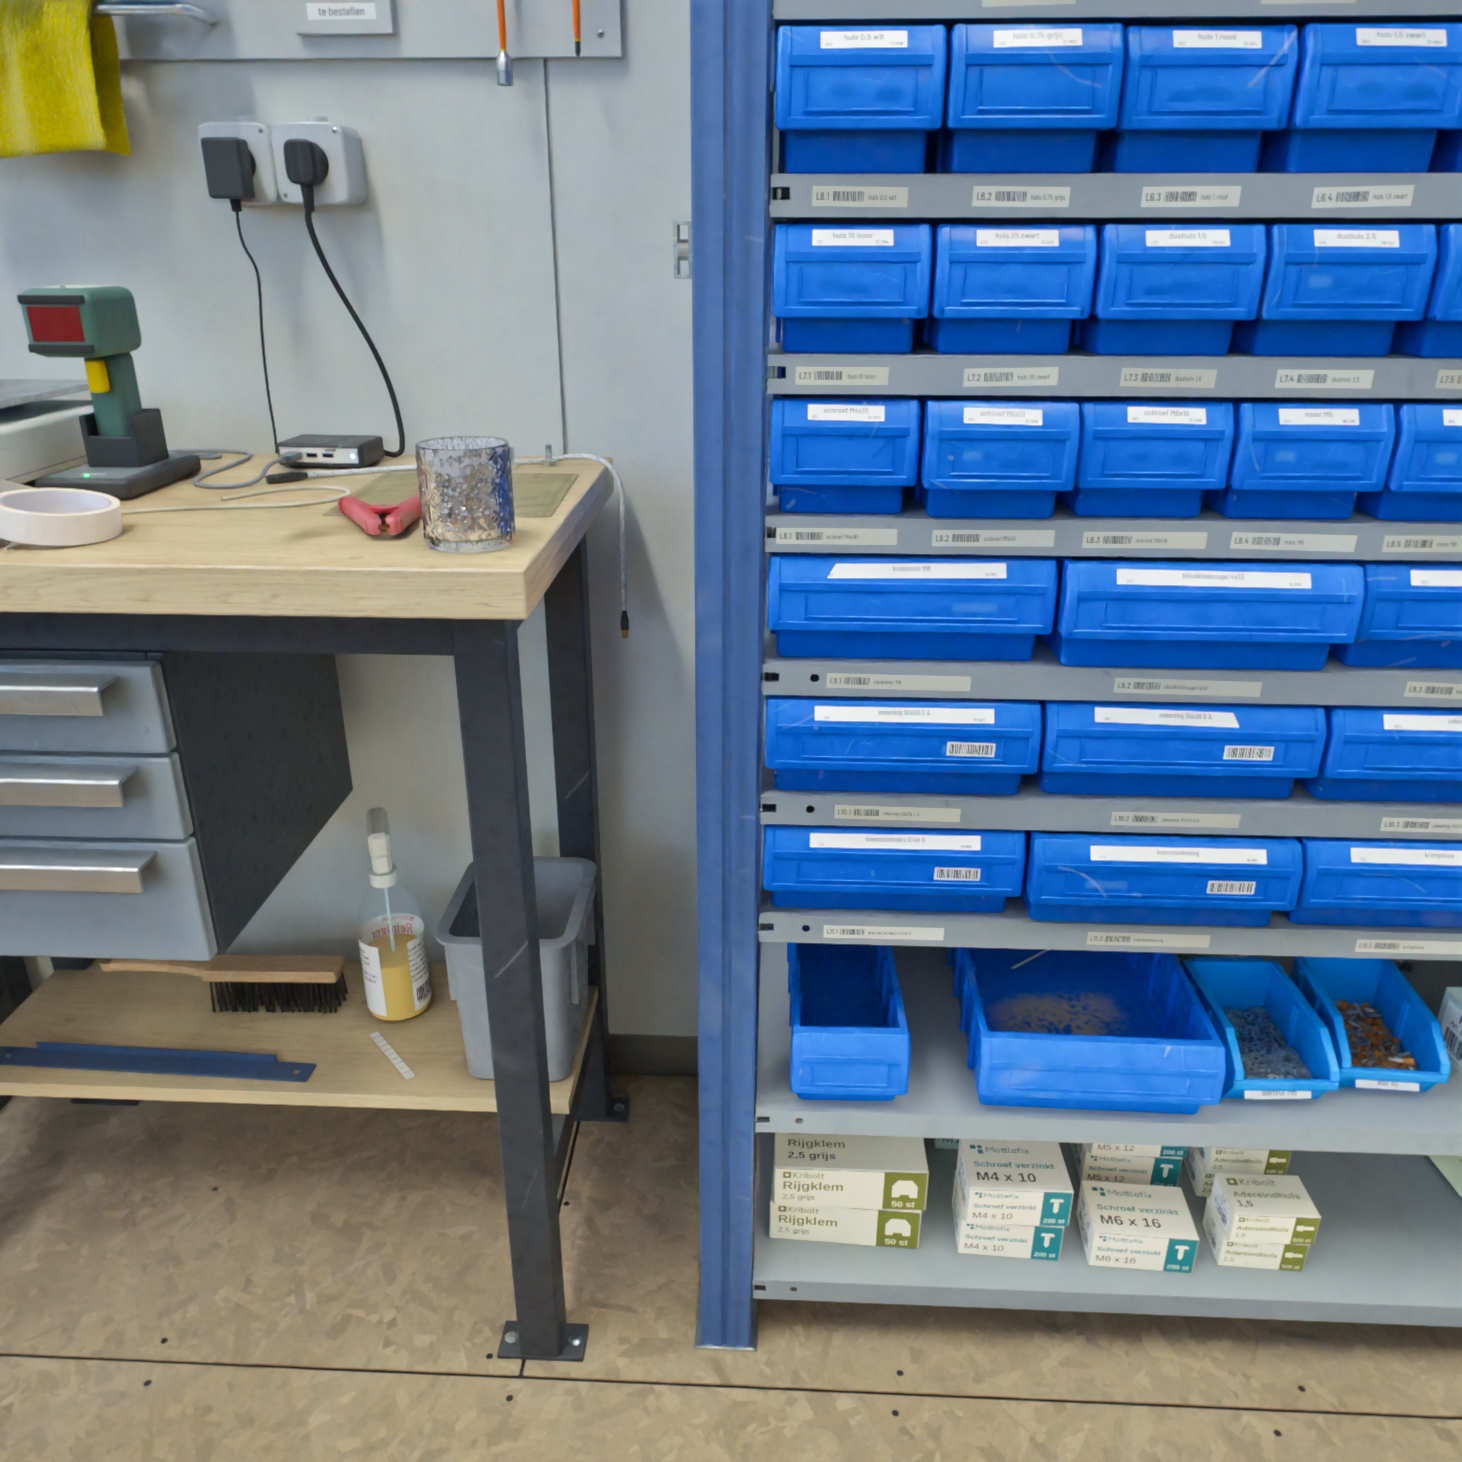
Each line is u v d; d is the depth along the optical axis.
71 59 1.135
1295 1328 1.305
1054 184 0.819
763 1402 1.220
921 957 1.400
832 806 1.018
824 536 0.925
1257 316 0.847
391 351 1.319
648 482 1.364
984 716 0.972
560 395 1.330
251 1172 1.521
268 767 1.176
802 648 0.977
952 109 0.788
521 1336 1.252
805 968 1.372
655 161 1.230
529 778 1.523
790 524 0.922
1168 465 0.884
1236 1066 1.133
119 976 1.536
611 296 1.285
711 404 0.884
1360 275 0.823
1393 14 0.770
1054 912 1.051
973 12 0.780
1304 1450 1.173
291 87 1.219
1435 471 0.874
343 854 1.582
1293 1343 1.287
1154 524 0.909
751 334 0.864
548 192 1.247
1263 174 0.810
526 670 1.464
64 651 0.973
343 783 1.383
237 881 1.113
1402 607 0.917
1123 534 0.913
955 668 0.963
